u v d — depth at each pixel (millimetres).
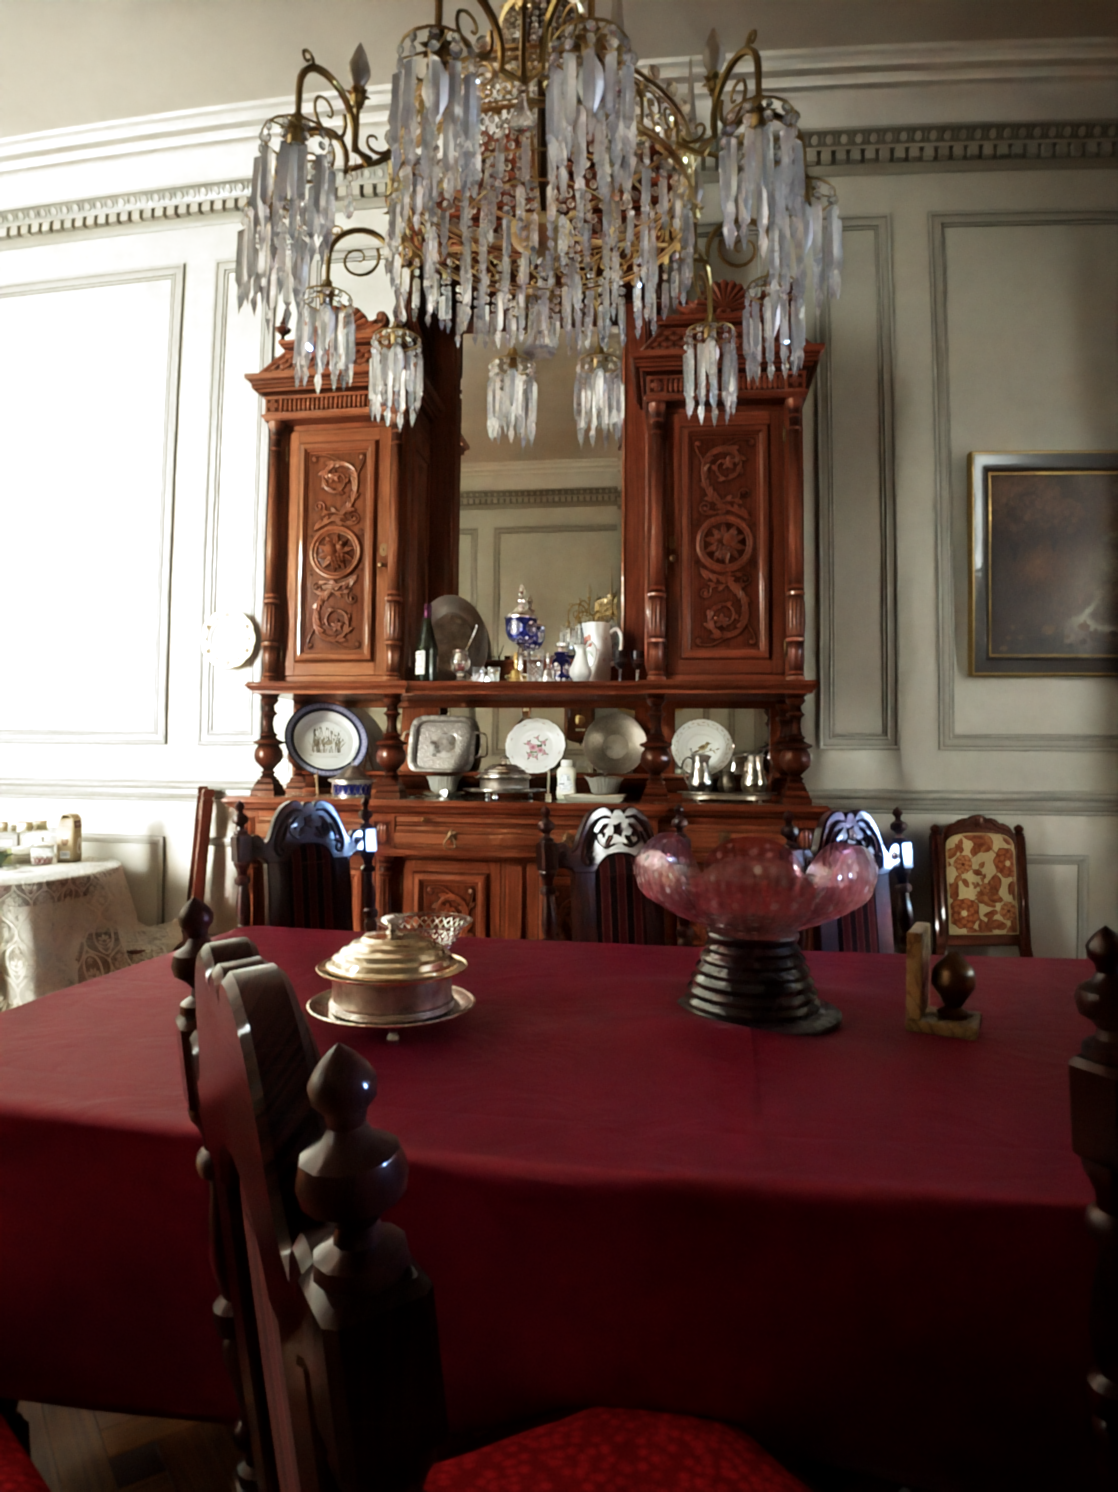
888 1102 998
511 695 3231
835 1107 987
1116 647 3258
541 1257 829
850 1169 830
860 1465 808
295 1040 422
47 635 3862
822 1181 802
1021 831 3197
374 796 3158
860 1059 1141
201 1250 900
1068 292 3325
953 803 3319
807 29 3131
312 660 3275
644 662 3407
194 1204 900
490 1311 841
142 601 3803
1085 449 3303
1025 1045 1198
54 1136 926
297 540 3303
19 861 3303
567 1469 725
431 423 3547
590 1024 1239
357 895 3119
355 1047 1184
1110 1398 557
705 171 3517
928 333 3394
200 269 3815
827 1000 1407
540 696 3267
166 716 3765
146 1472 1315
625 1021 1223
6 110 3511
